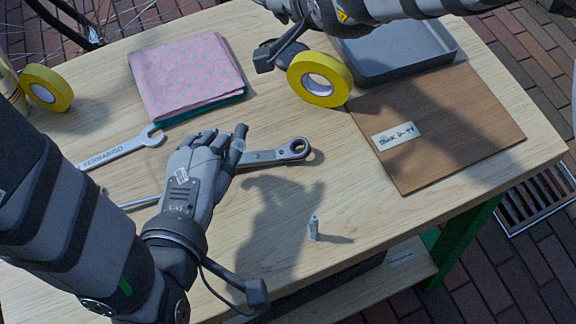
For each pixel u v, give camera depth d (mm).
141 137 639
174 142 642
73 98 659
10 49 1598
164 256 433
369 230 580
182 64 688
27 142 247
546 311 1133
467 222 844
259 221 586
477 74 689
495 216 1266
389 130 639
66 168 280
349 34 426
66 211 278
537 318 1126
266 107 667
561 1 1637
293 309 984
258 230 581
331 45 723
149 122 658
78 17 1090
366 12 352
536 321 1122
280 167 622
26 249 259
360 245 571
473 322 1129
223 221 587
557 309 1134
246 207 595
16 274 550
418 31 736
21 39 1621
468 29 743
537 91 1473
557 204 1281
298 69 621
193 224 459
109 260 319
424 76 686
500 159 625
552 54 1557
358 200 599
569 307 1134
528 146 635
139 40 735
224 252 568
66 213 278
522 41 1583
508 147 632
